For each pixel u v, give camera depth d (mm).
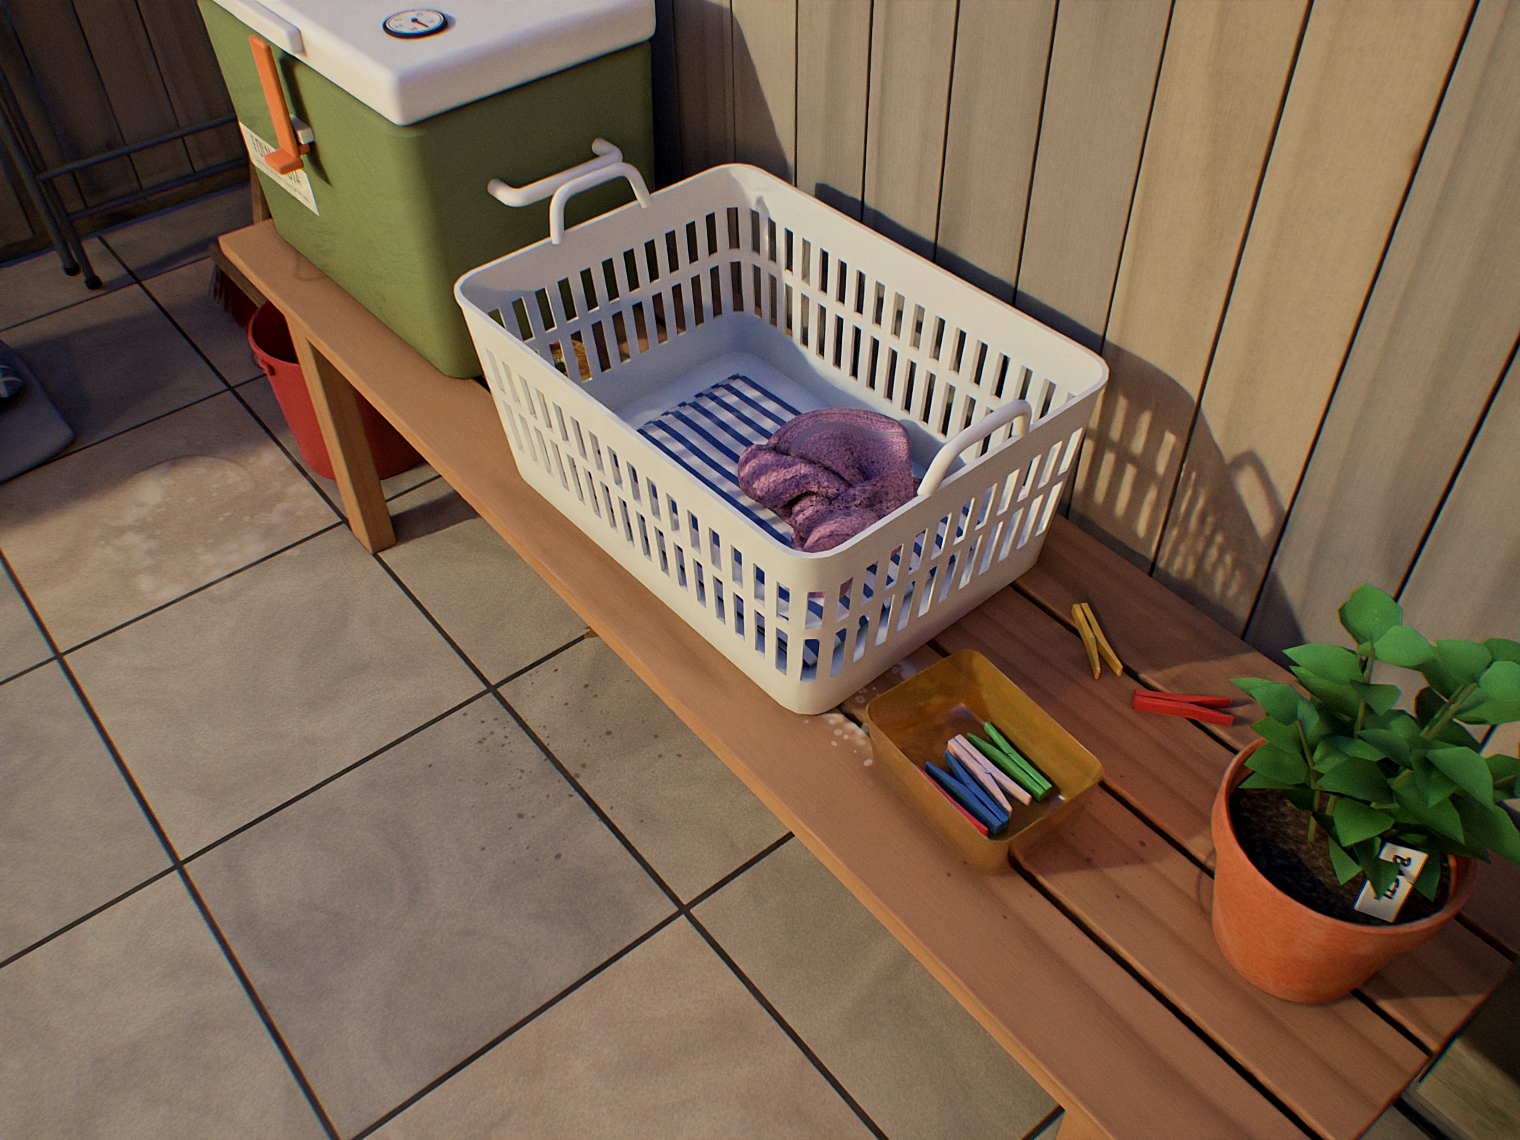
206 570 1786
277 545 1819
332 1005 1336
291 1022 1323
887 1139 1235
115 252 2372
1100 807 971
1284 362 967
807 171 1314
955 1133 1238
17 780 1540
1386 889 745
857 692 1051
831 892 1422
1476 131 783
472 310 1088
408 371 1365
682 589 1070
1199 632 1093
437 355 1339
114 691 1636
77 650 1685
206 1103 1266
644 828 1483
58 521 1860
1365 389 923
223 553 1809
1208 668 1065
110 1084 1280
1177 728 1022
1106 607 1115
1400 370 894
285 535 1833
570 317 1392
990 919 906
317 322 1431
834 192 1295
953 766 984
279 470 1933
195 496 1894
